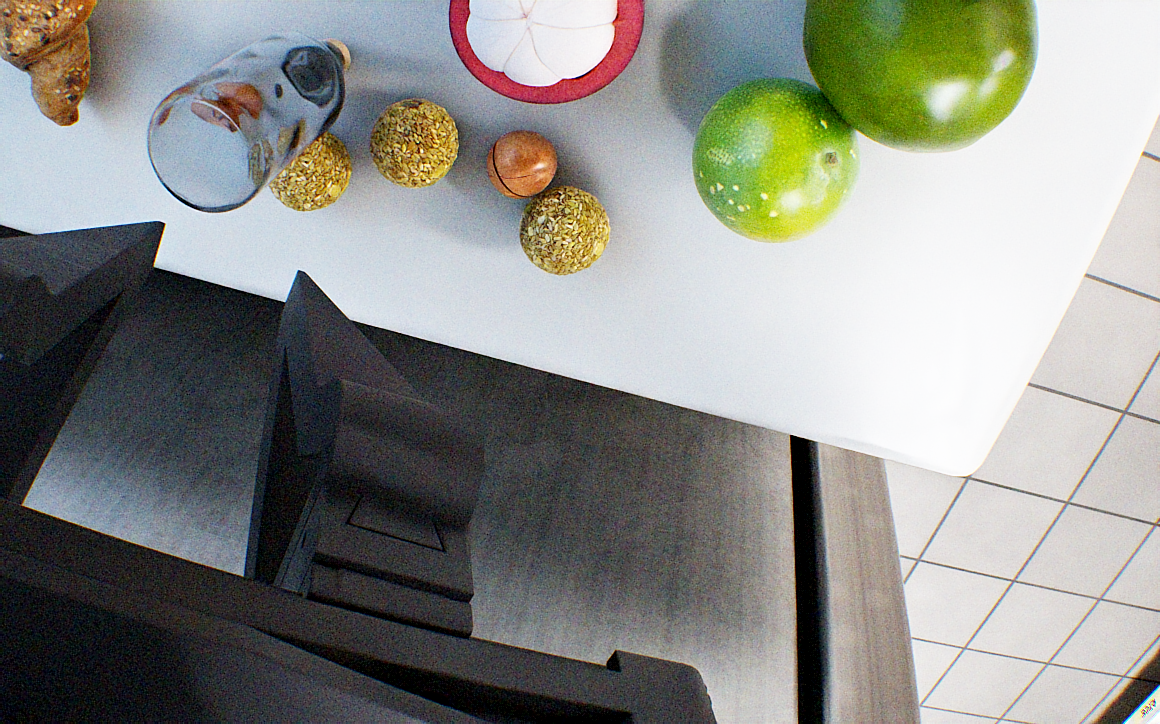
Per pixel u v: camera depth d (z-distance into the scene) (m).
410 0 0.313
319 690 0.071
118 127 0.358
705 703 0.108
